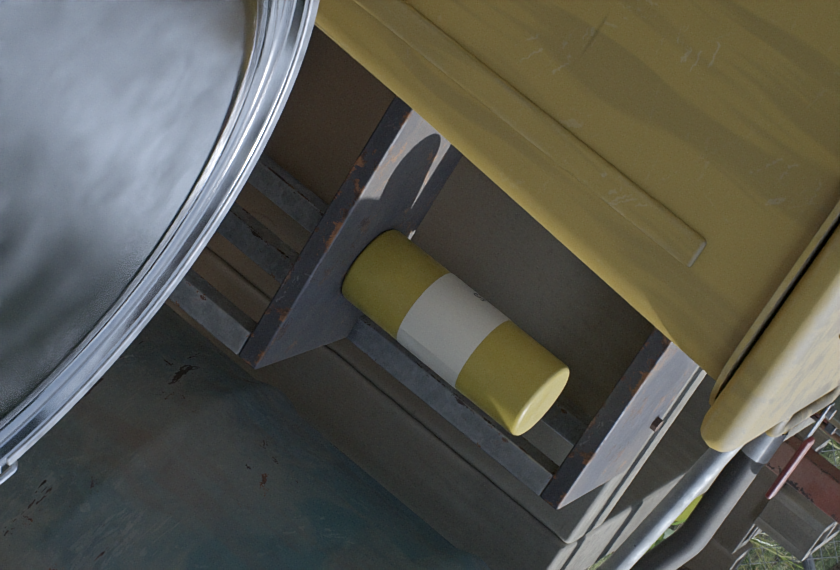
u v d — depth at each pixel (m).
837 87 1.540
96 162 1.132
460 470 2.935
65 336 1.233
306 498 2.584
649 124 1.603
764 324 1.579
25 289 1.160
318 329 2.649
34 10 0.995
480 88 1.653
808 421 3.847
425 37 1.668
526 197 1.663
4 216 1.093
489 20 1.648
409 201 2.616
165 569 2.495
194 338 2.752
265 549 2.519
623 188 1.612
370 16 1.691
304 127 2.958
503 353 2.543
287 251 2.778
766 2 1.555
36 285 1.167
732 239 1.585
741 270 1.584
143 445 2.554
